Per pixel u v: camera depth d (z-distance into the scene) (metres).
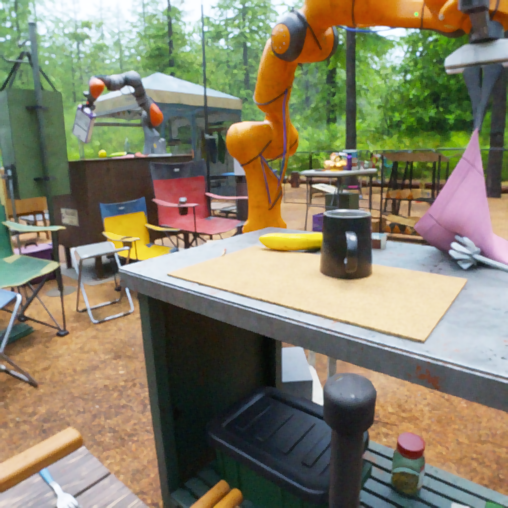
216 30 30.175
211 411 0.993
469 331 0.436
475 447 1.331
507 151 10.771
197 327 0.917
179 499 0.843
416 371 0.400
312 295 0.561
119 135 24.504
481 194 0.672
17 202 4.940
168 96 8.145
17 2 24.559
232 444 0.804
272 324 0.519
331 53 1.056
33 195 2.946
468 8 0.582
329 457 0.767
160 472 0.859
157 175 3.493
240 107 9.933
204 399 0.967
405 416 1.530
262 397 0.978
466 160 0.684
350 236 0.577
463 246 0.721
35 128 2.887
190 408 0.931
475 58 0.674
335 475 0.242
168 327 0.847
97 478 0.647
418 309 0.496
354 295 0.555
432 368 0.388
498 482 1.172
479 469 1.230
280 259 0.758
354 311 0.498
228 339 1.012
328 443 0.800
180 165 3.687
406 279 0.615
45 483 0.633
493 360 0.371
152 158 3.700
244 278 0.649
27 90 2.799
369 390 0.224
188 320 0.892
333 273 0.631
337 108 15.614
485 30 0.637
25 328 2.361
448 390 0.381
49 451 0.566
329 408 0.226
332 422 0.226
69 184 3.169
